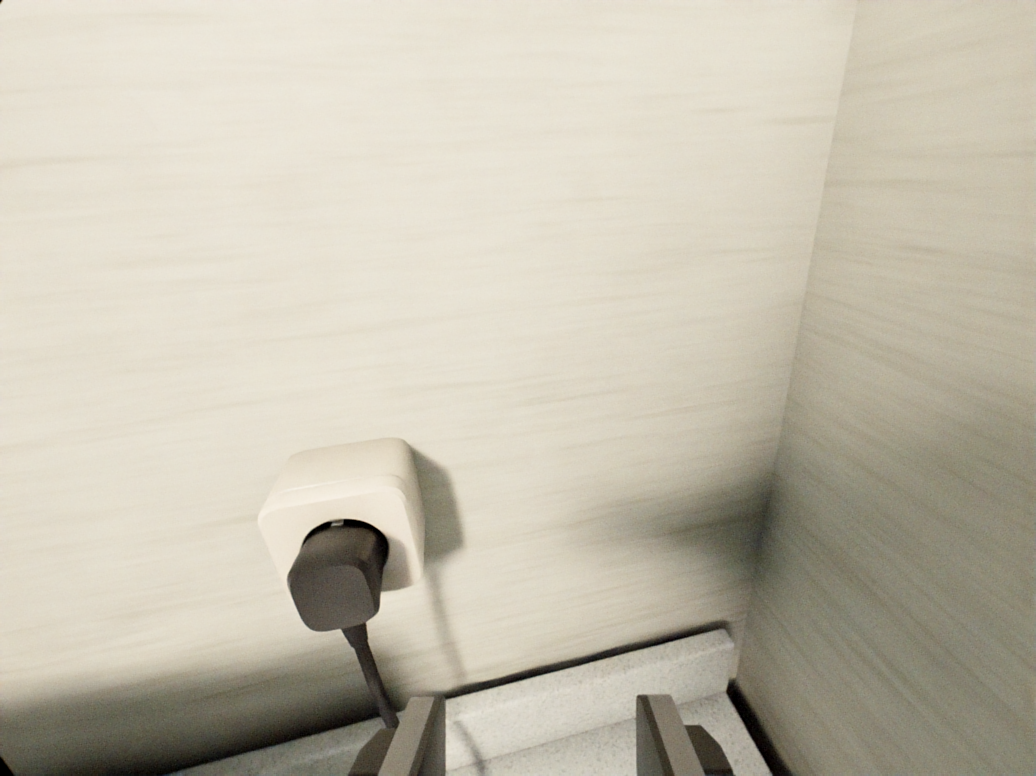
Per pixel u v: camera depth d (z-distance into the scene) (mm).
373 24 176
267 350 215
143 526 237
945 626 212
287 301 209
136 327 200
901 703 242
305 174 190
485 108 195
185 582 255
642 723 90
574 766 331
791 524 309
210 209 188
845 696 282
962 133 176
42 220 178
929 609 218
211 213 189
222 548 252
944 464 201
